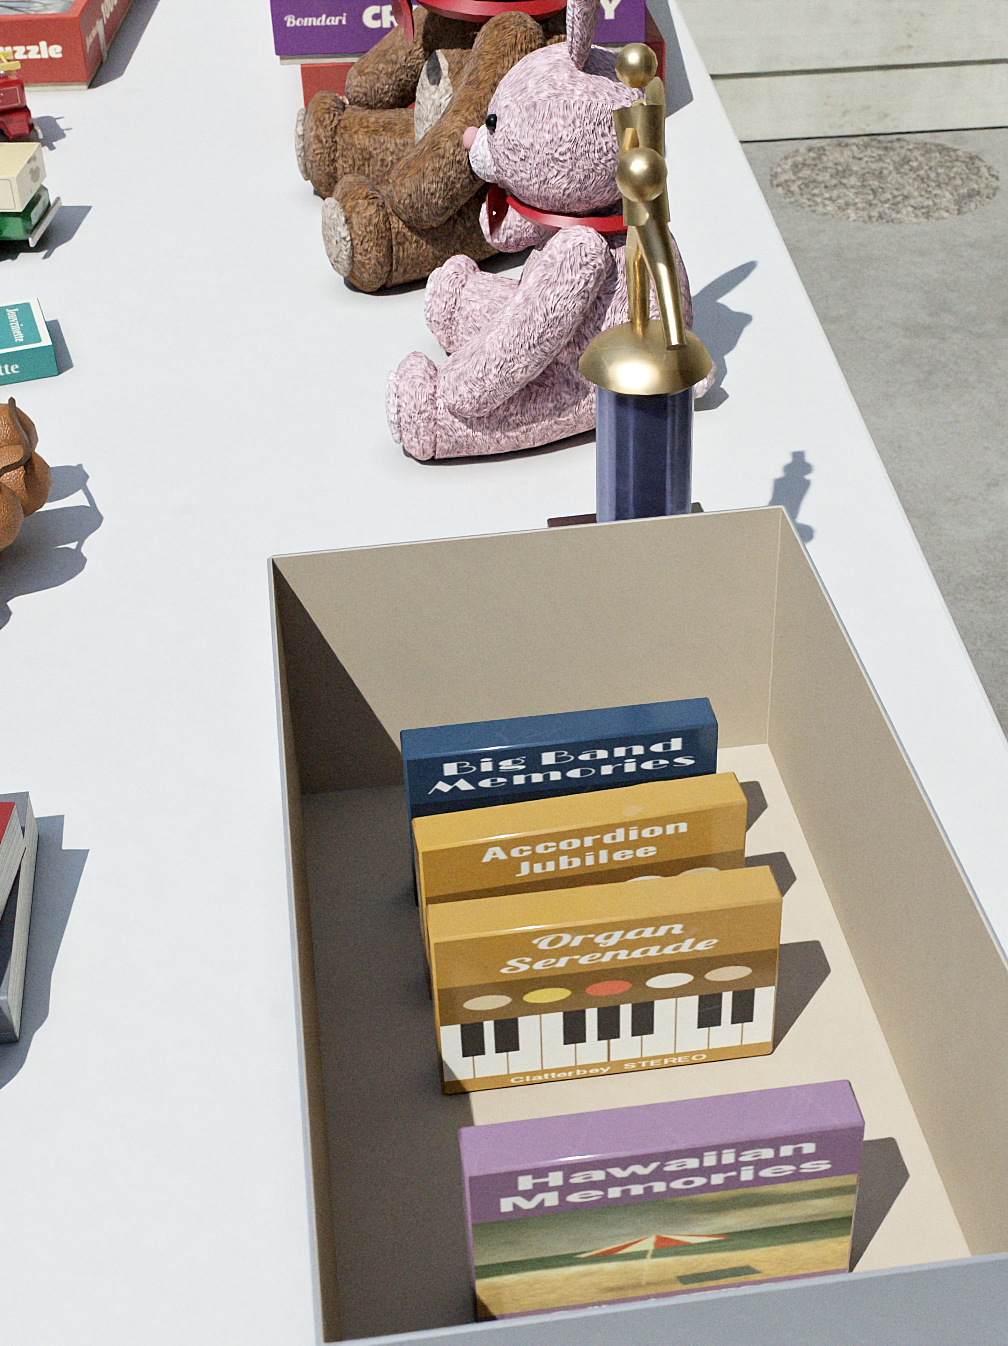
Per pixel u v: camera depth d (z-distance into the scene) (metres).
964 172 3.155
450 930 0.586
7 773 0.774
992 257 2.893
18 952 0.672
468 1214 0.521
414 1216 0.586
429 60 1.149
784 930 0.681
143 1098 0.633
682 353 0.726
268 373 1.051
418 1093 0.626
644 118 0.690
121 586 0.883
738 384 1.022
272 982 0.674
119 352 1.078
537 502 0.931
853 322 2.732
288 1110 0.626
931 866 0.565
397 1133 0.612
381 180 1.220
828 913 0.687
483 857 0.623
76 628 0.857
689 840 0.635
